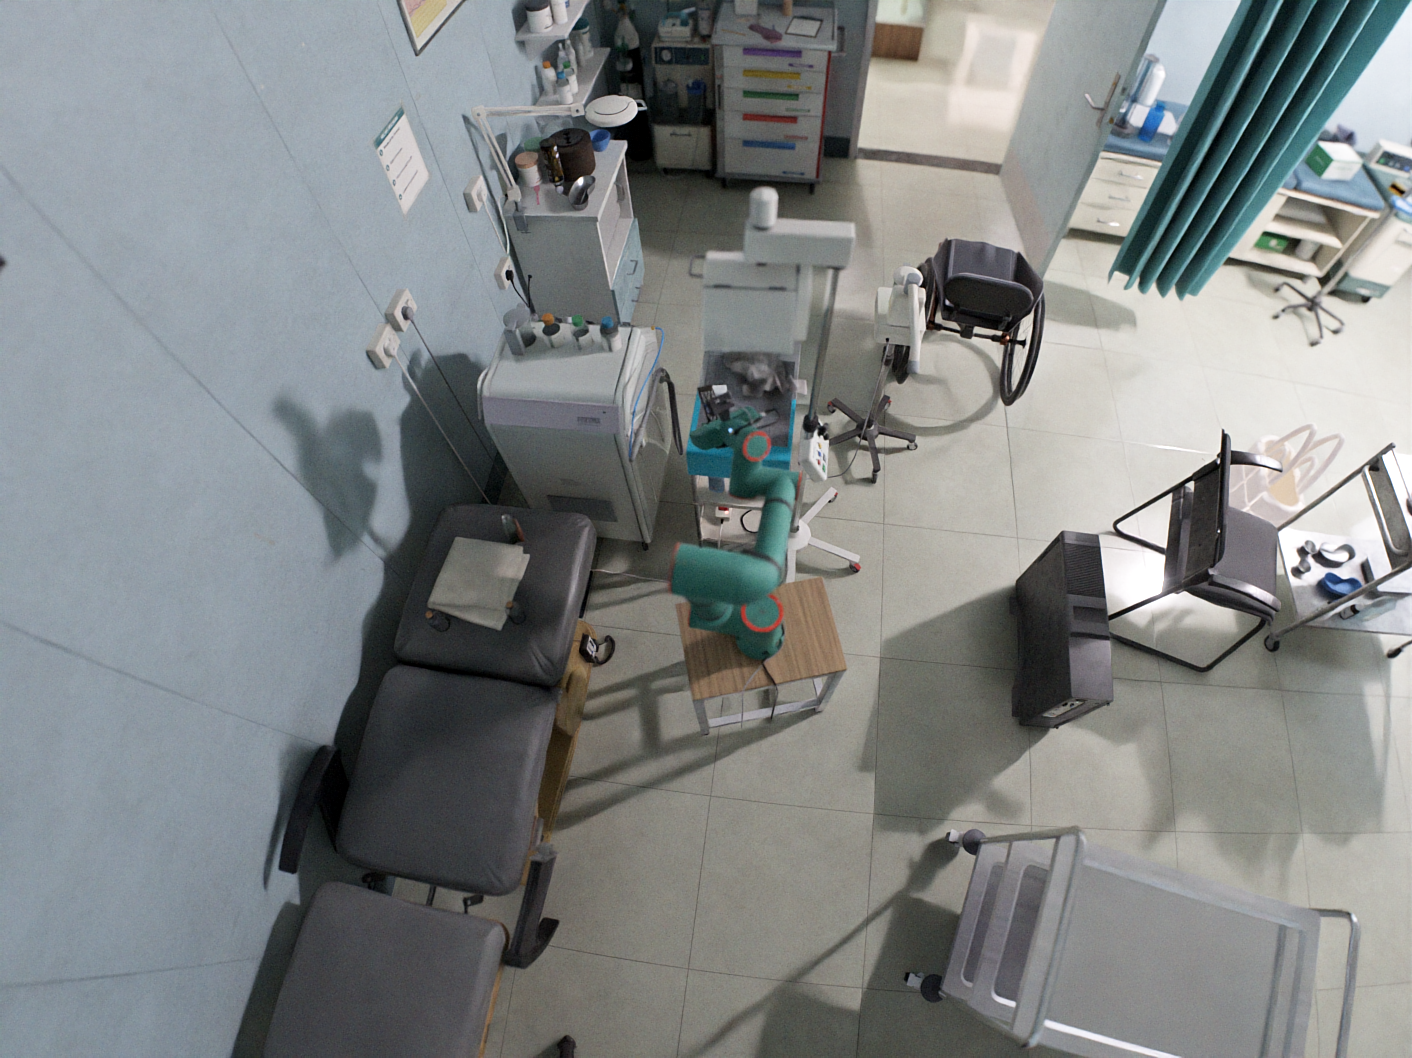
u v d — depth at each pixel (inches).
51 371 36.04
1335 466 117.61
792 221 55.90
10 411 33.51
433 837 65.73
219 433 52.48
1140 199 131.72
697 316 135.08
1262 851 86.81
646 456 94.35
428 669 75.57
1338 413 123.75
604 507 96.72
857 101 145.79
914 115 170.05
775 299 59.33
